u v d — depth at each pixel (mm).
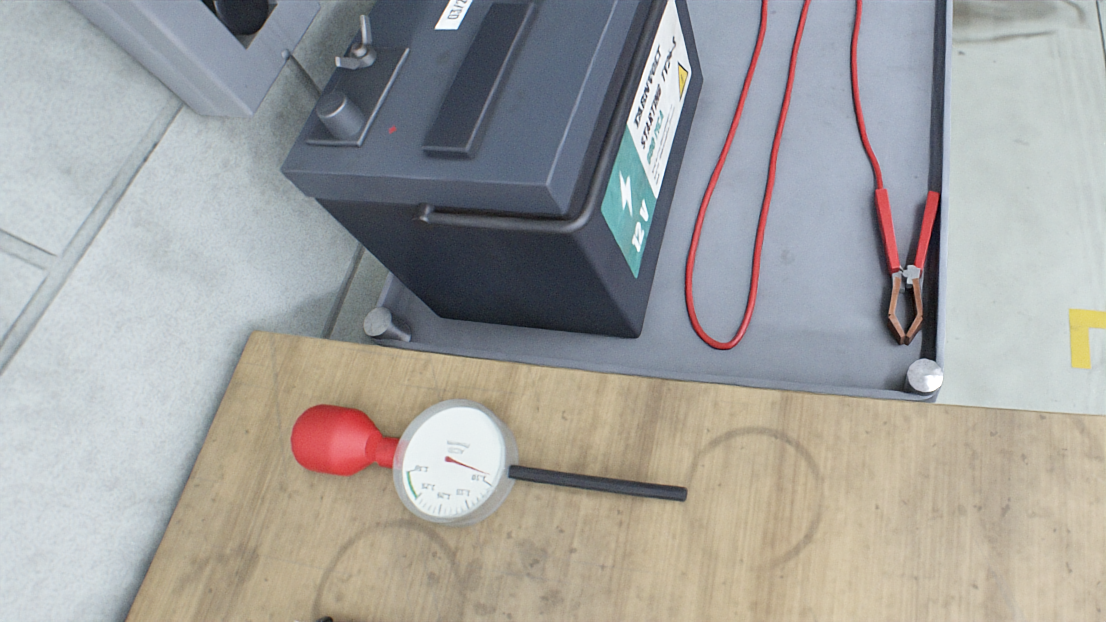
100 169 327
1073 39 1822
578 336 529
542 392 415
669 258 562
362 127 362
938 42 678
